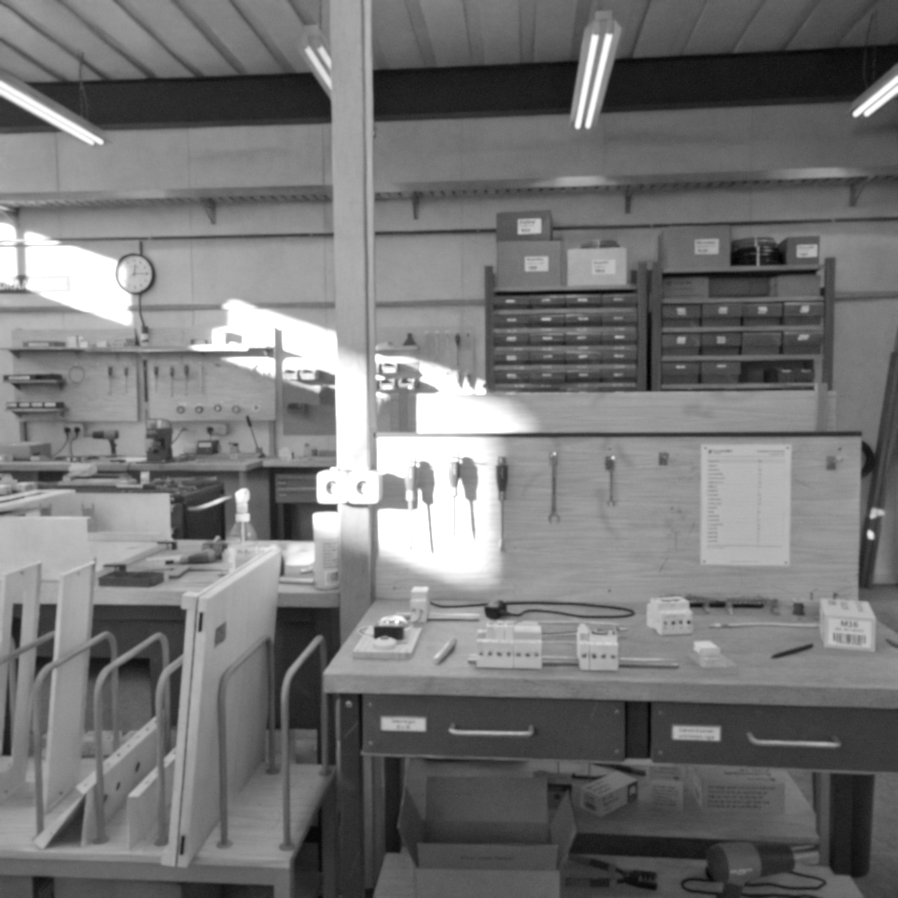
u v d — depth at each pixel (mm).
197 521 4218
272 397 6341
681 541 2162
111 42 5618
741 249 5677
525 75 5982
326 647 2316
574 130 6070
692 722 1614
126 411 6452
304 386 6352
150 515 3002
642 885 2071
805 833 2287
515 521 2198
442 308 6236
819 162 5931
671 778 2417
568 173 6092
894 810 2861
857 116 5890
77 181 6429
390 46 5614
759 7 5154
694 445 2144
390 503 2225
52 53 5722
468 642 1855
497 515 2201
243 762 2106
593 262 5715
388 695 1666
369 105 2226
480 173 6149
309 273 6311
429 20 5225
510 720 1646
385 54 5747
